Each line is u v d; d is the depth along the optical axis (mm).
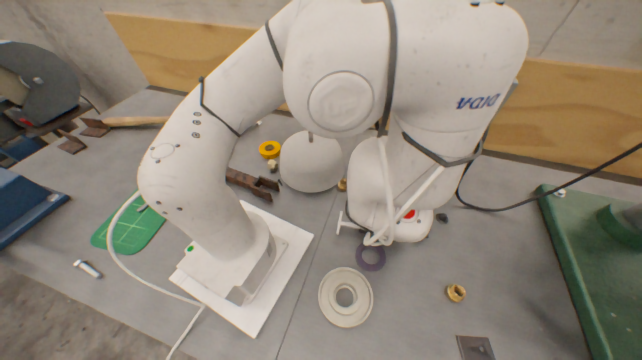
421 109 153
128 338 1093
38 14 820
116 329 1118
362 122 151
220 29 622
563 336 355
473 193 537
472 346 345
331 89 127
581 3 389
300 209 511
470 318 371
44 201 510
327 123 146
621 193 534
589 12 394
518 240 459
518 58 127
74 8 747
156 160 203
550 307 381
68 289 404
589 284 376
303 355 341
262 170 590
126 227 481
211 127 253
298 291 399
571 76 456
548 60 457
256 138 675
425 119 159
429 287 402
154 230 476
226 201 263
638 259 403
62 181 569
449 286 393
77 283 410
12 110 808
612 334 331
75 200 531
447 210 507
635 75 425
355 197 274
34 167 602
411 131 174
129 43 765
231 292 329
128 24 707
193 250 363
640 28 389
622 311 350
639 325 338
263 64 238
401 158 202
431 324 366
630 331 333
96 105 1178
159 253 446
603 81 446
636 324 339
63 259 439
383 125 154
